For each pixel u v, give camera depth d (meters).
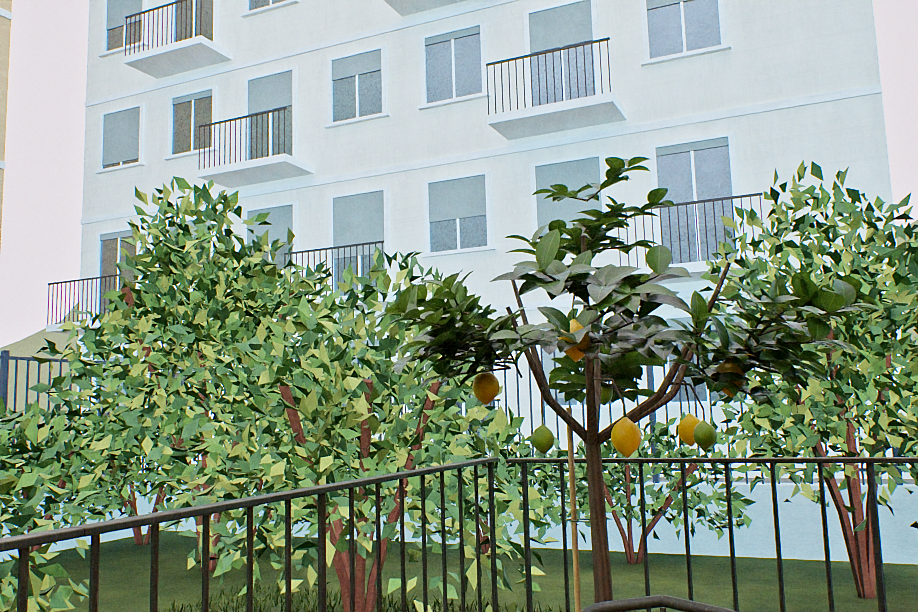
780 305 1.346
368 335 3.818
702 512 5.981
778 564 2.018
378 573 1.786
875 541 1.934
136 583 6.040
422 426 4.084
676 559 6.389
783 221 5.486
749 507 6.436
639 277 1.309
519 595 5.316
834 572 5.733
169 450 5.637
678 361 1.515
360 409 3.634
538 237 1.896
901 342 4.829
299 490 1.540
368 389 3.831
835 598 4.983
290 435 3.962
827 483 5.102
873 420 4.790
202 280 6.440
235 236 6.184
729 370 1.512
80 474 7.391
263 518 3.619
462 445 4.152
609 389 2.037
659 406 1.829
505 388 7.495
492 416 3.715
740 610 4.767
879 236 4.844
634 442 1.540
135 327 6.263
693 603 1.240
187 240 6.602
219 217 5.960
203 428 3.547
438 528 4.579
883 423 4.554
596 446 1.799
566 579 2.235
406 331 4.155
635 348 1.405
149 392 5.755
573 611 4.859
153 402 6.614
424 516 1.997
